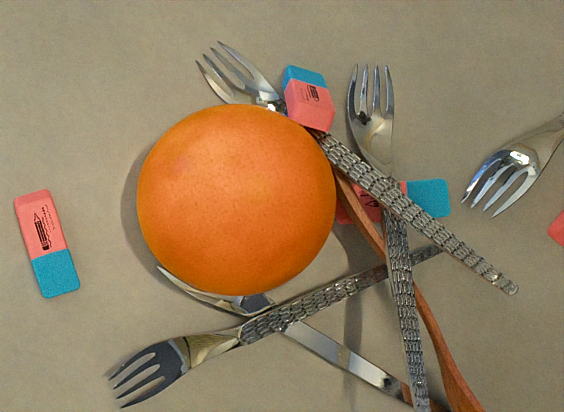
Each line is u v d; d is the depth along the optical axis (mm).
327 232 326
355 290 363
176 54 388
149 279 374
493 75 386
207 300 362
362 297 373
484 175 380
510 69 387
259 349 369
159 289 373
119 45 388
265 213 303
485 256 375
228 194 305
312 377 368
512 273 374
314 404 366
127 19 390
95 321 371
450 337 370
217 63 387
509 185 365
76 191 379
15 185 379
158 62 387
